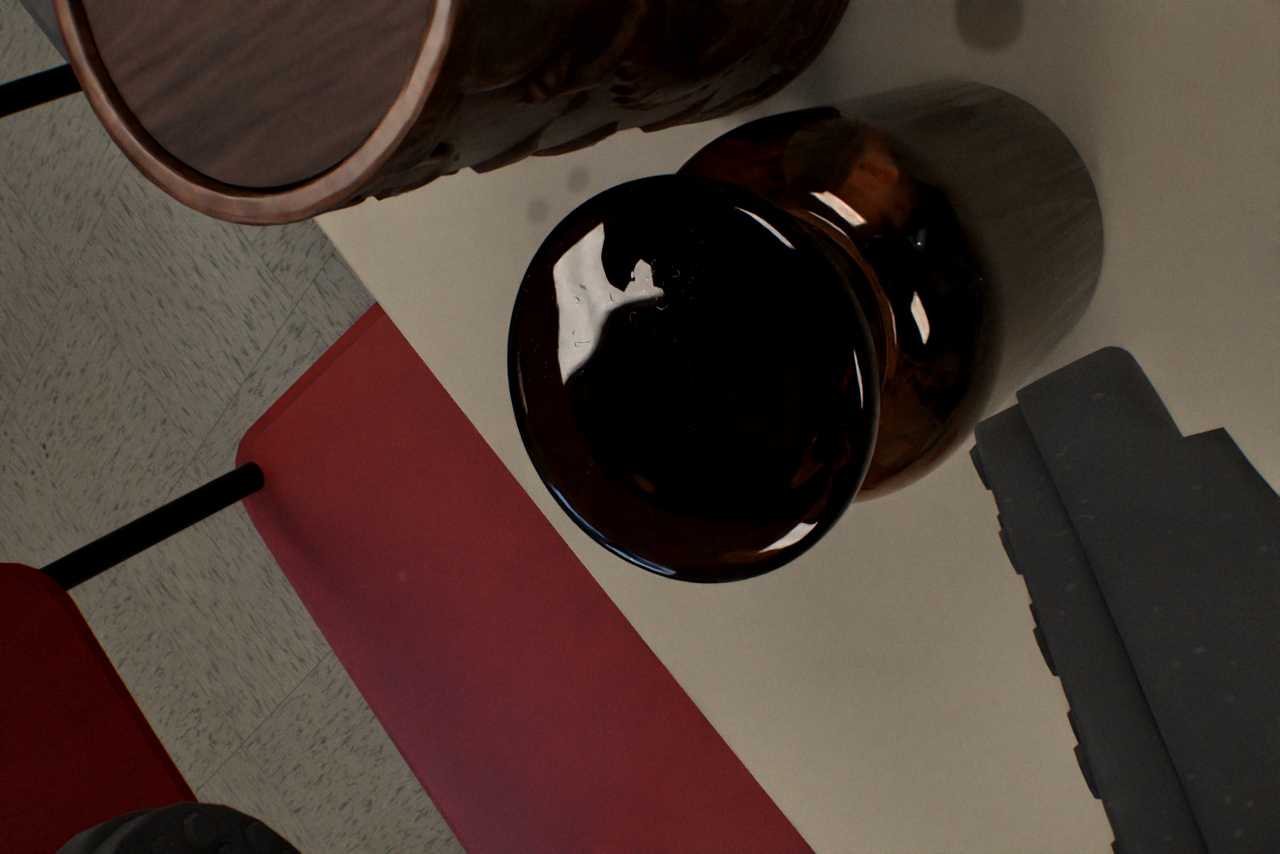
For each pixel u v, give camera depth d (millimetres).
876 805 358
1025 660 322
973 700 333
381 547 857
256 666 1719
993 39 280
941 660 334
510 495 784
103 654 779
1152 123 268
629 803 812
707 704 378
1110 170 276
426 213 377
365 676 906
